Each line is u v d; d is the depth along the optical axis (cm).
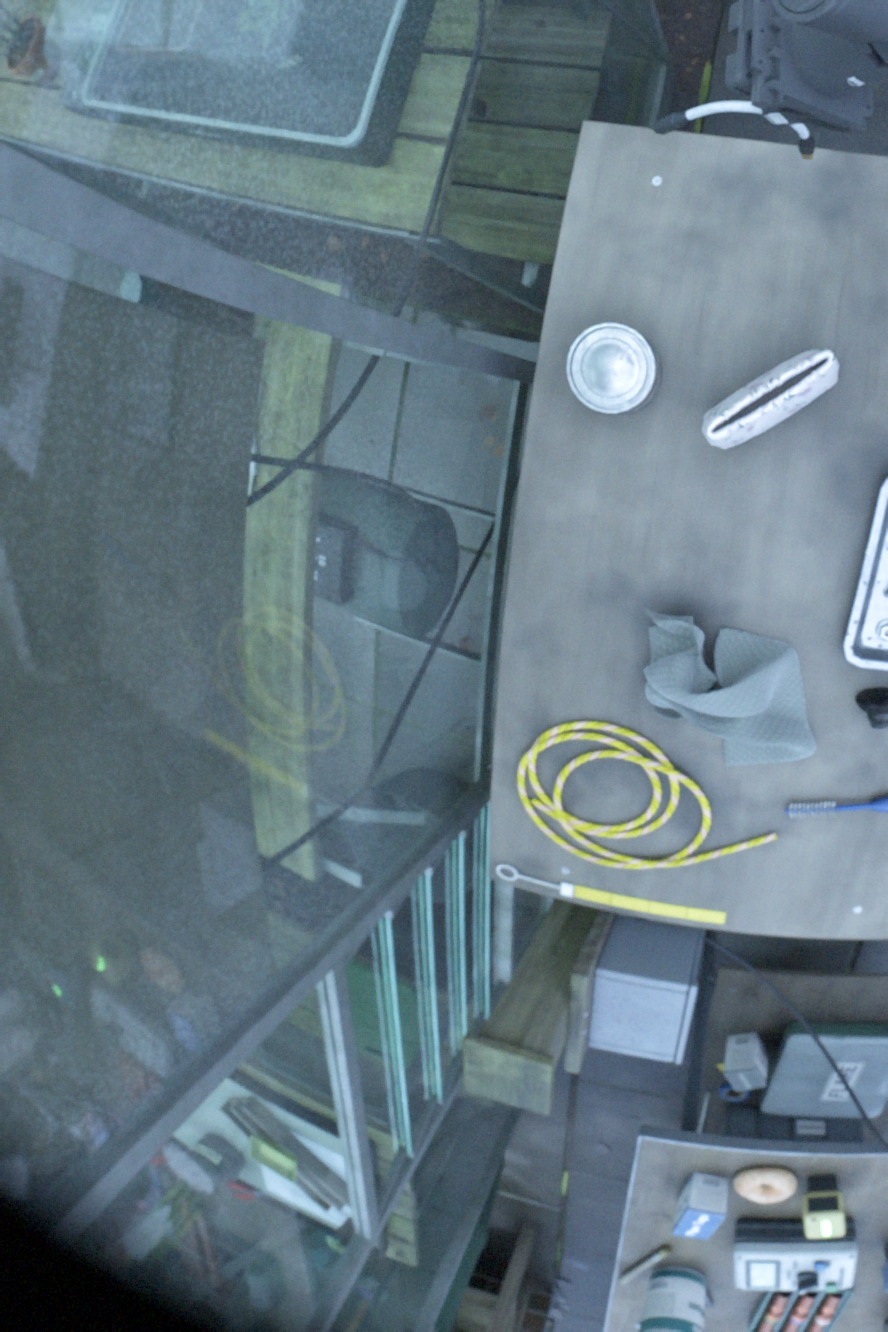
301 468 50.2
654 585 65.4
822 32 44.3
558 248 76.4
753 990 74.4
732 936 100.4
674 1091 76.1
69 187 22.6
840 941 98.8
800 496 67.9
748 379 71.7
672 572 65.8
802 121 55.5
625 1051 38.3
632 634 63.7
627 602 64.8
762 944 99.2
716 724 56.2
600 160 79.2
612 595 65.0
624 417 70.9
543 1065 28.1
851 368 71.7
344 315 48.1
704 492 68.3
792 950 98.2
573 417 70.9
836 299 73.9
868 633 62.8
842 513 67.2
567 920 56.3
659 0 172.0
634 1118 70.4
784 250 75.6
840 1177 26.9
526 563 66.1
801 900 51.6
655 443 70.0
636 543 66.8
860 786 57.0
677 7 171.2
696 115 57.8
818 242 75.7
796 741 56.2
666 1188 26.1
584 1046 37.7
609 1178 57.2
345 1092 20.2
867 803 55.5
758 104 45.0
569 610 64.5
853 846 54.2
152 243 28.6
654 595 65.0
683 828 55.6
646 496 68.3
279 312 40.2
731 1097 59.4
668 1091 76.2
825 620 63.7
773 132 160.9
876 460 68.7
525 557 66.3
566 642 63.3
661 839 55.1
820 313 73.5
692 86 164.9
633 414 70.9
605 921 52.8
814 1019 70.5
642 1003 42.0
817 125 54.1
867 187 77.3
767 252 75.6
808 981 75.1
